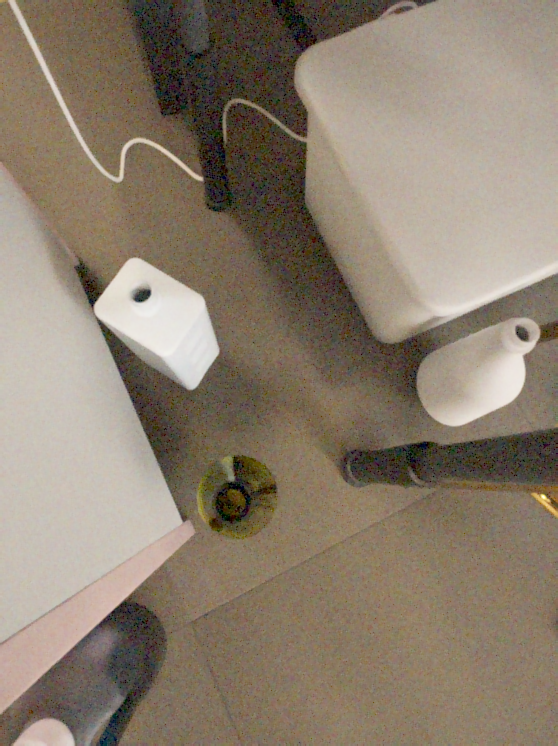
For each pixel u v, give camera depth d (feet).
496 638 1.737
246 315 2.021
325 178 1.729
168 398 1.931
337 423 1.917
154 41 1.851
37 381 0.918
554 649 1.731
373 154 1.402
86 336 1.522
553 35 1.516
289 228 2.121
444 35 1.510
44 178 2.164
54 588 0.631
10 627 0.508
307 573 1.781
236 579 1.772
